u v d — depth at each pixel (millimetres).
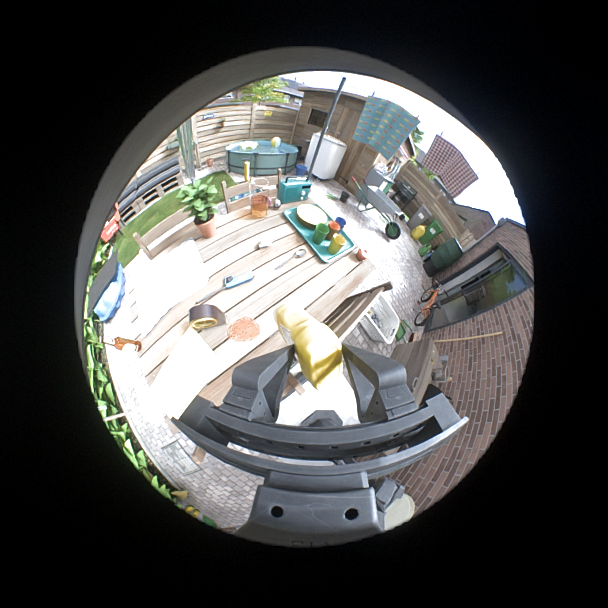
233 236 582
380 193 2220
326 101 1273
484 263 1057
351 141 1844
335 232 665
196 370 345
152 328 321
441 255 2082
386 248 2261
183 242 490
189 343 368
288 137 2630
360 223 2287
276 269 577
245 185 651
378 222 2604
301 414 433
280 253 617
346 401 495
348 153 2120
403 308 1810
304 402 456
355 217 2321
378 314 1602
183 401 278
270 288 543
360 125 617
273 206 743
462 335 919
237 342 434
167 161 1029
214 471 458
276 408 81
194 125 836
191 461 411
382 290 597
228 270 517
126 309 660
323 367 114
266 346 460
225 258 531
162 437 388
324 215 758
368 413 61
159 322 344
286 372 109
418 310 1806
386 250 2229
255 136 2098
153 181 931
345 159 2284
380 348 1433
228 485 414
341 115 1438
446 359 939
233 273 519
